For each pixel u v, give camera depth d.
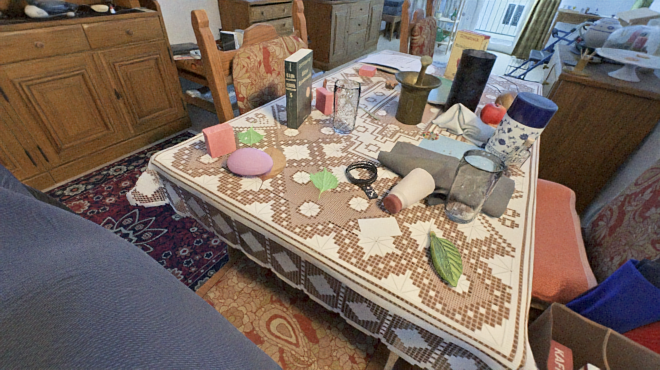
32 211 0.304
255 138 0.754
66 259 0.238
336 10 3.207
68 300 0.192
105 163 1.803
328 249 0.488
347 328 0.657
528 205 0.632
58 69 1.459
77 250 0.256
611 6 4.125
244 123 0.810
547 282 0.728
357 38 3.858
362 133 0.825
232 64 0.889
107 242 0.297
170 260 1.297
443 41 4.749
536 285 0.731
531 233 0.565
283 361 0.594
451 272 0.459
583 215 1.549
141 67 1.779
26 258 0.248
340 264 0.476
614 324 0.565
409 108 0.846
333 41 3.386
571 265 0.754
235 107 2.266
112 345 0.158
